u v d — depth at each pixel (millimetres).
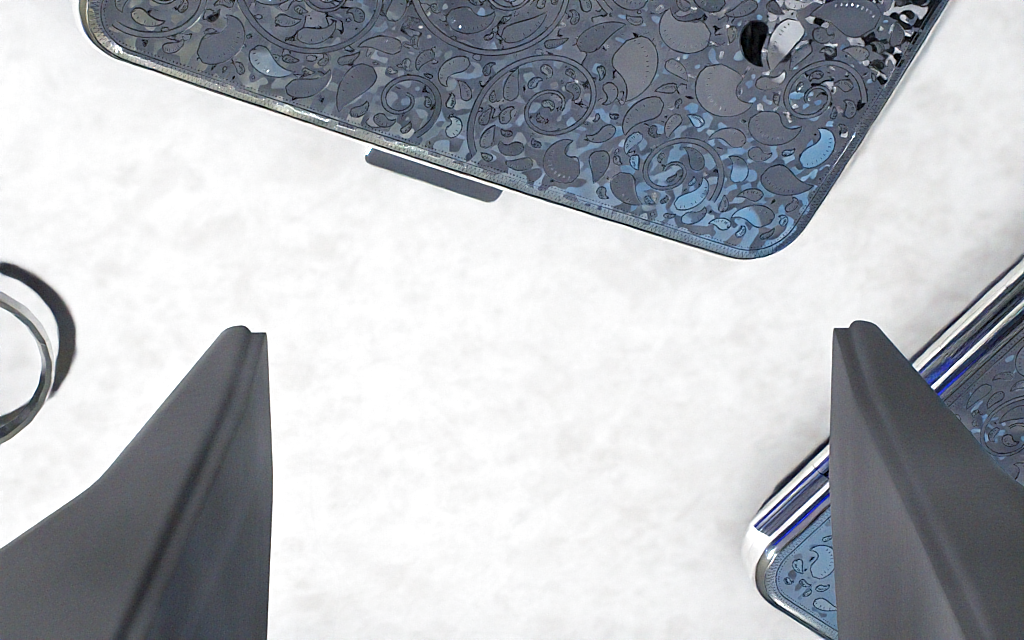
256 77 344
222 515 174
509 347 388
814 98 363
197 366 187
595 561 412
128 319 372
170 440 175
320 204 369
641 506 409
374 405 388
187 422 178
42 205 360
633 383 396
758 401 402
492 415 394
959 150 386
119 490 168
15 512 385
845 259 392
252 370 188
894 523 169
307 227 370
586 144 359
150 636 152
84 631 150
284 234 370
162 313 373
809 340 398
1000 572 156
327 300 377
